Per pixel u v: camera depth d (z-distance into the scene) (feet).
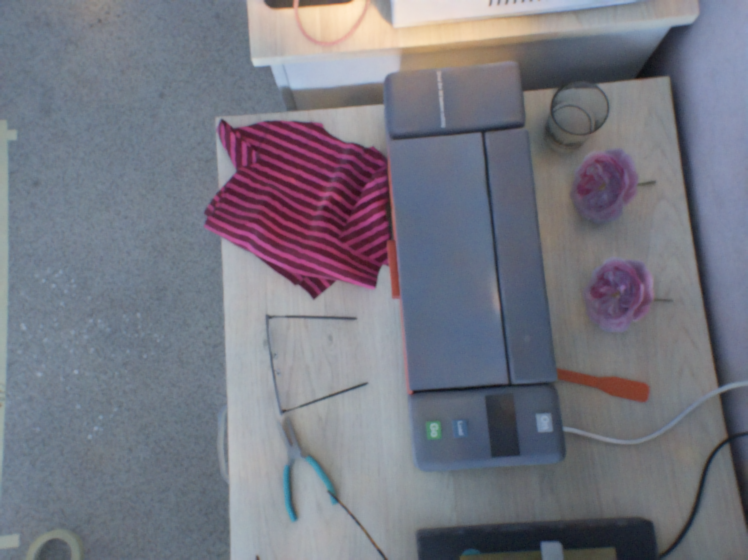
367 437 3.748
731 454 3.844
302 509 3.695
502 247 3.404
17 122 6.270
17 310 5.990
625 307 3.633
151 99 6.284
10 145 6.236
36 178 6.182
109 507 5.703
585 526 3.480
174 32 6.386
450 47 3.745
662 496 3.668
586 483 3.685
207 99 6.274
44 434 5.813
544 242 3.906
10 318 5.980
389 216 3.953
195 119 6.245
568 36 3.750
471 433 3.258
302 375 3.812
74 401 5.851
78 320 5.964
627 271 3.634
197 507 5.685
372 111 4.061
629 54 4.074
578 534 3.473
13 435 5.818
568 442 3.721
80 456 5.776
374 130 4.041
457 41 3.698
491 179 3.466
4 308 5.993
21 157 6.216
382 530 3.668
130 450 5.773
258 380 3.813
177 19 6.406
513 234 3.414
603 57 4.076
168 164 6.180
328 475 3.720
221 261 6.022
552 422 3.259
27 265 6.054
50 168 6.195
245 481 3.726
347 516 3.683
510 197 3.445
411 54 3.850
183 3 6.430
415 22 3.674
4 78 6.340
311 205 3.950
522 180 3.459
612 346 3.801
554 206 3.940
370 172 3.989
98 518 5.692
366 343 3.833
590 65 4.150
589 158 3.836
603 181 3.825
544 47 3.905
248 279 3.910
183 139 6.216
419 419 3.278
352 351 3.828
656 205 3.926
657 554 3.455
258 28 3.733
